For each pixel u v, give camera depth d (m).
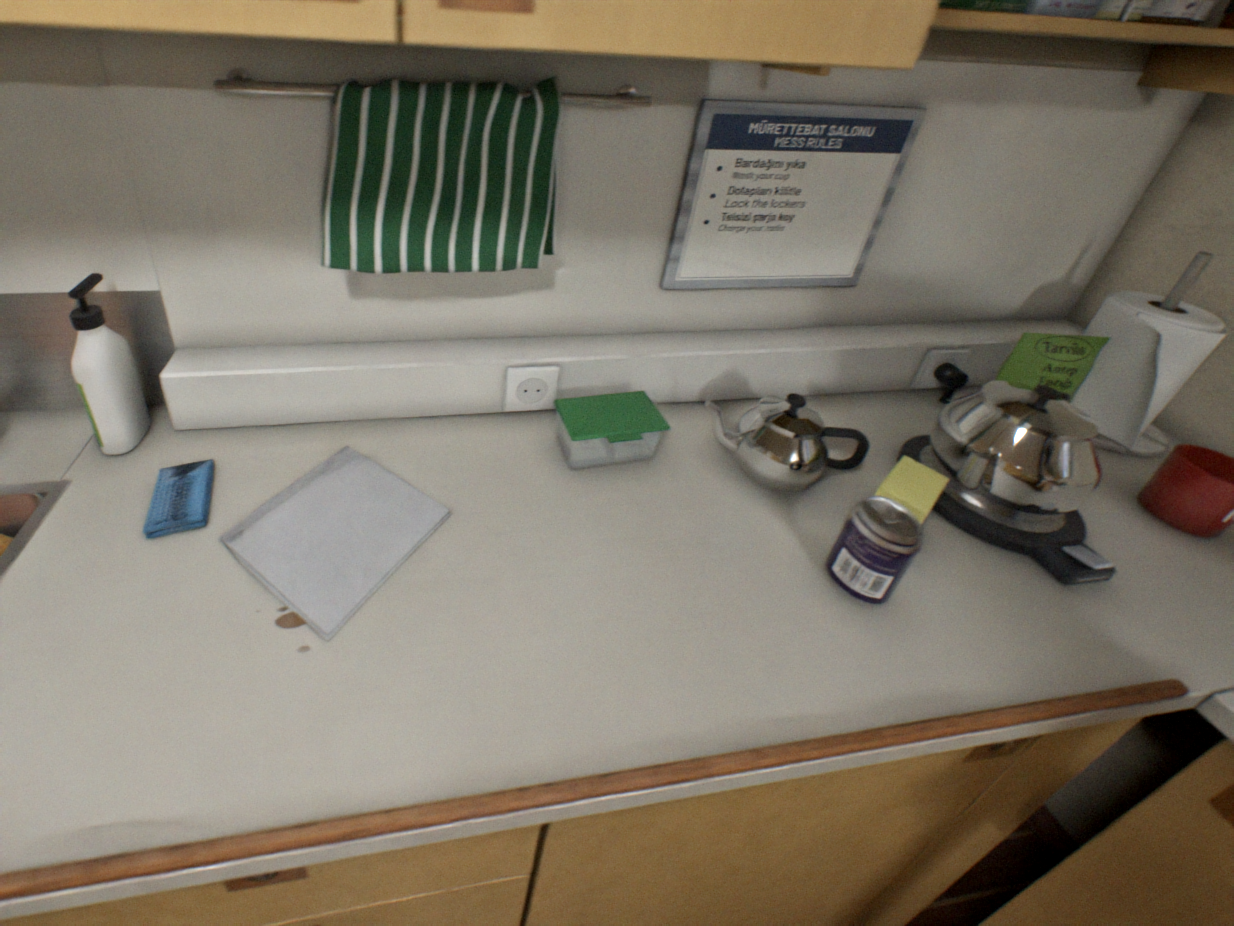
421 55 0.668
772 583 0.624
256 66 0.647
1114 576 0.657
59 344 0.771
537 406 0.857
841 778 0.558
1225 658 0.574
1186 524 0.719
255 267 0.761
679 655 0.547
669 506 0.716
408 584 0.599
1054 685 0.541
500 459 0.776
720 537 0.677
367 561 0.615
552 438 0.820
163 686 0.498
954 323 1.008
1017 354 0.827
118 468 0.723
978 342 0.953
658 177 0.789
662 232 0.832
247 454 0.758
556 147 0.704
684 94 0.739
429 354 0.823
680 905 0.677
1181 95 0.857
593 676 0.525
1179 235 0.896
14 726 0.465
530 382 0.832
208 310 0.781
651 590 0.608
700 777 0.452
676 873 0.619
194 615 0.556
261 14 0.354
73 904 0.391
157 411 0.826
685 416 0.884
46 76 0.620
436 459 0.769
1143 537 0.713
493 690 0.509
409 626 0.558
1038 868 1.066
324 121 0.686
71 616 0.549
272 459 0.752
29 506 0.687
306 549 0.624
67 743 0.456
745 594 0.610
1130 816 0.623
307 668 0.518
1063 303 1.031
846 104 0.775
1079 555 0.641
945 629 0.586
